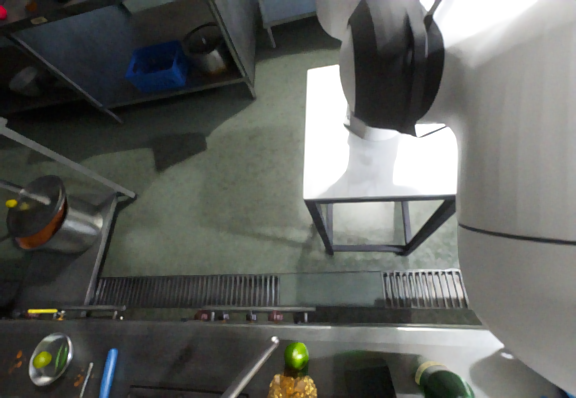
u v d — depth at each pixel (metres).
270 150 1.781
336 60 1.944
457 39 0.148
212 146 1.919
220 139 1.926
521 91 0.109
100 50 2.157
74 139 2.339
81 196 1.889
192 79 1.916
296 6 1.941
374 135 0.687
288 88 1.953
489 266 0.125
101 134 2.277
